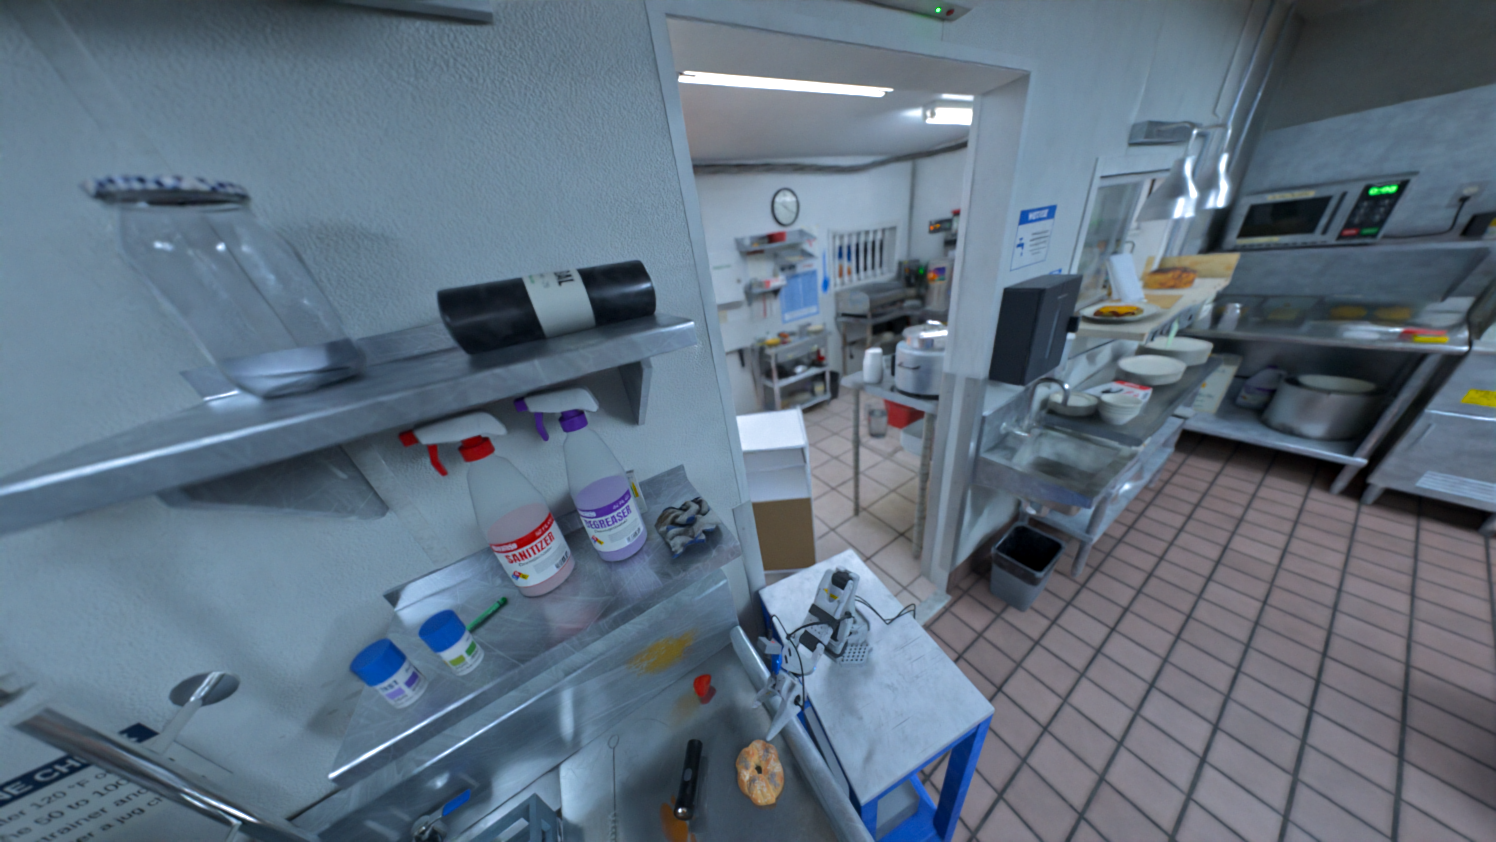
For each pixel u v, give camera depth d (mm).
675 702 801
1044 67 940
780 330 3823
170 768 394
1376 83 1883
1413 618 1442
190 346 369
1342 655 1367
